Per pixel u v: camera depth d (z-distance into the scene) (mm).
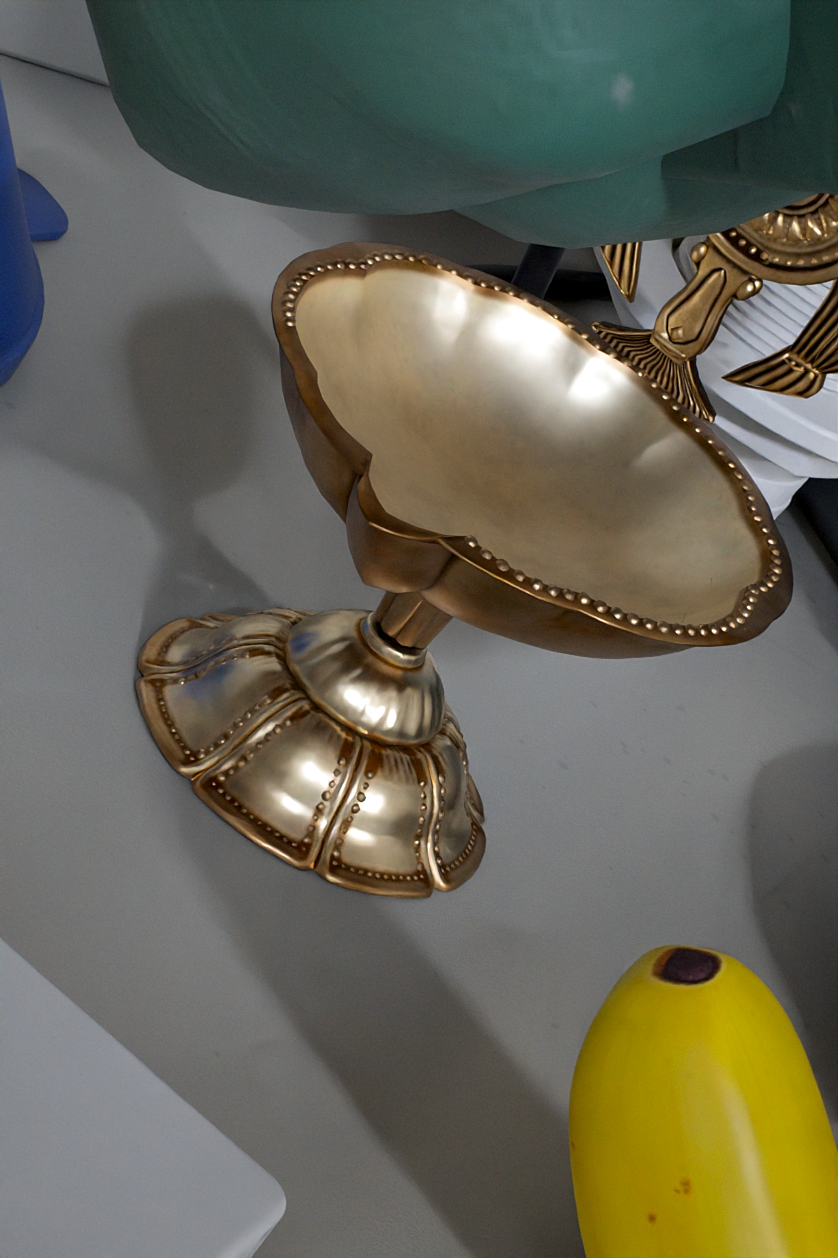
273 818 560
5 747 543
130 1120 463
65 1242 440
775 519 743
